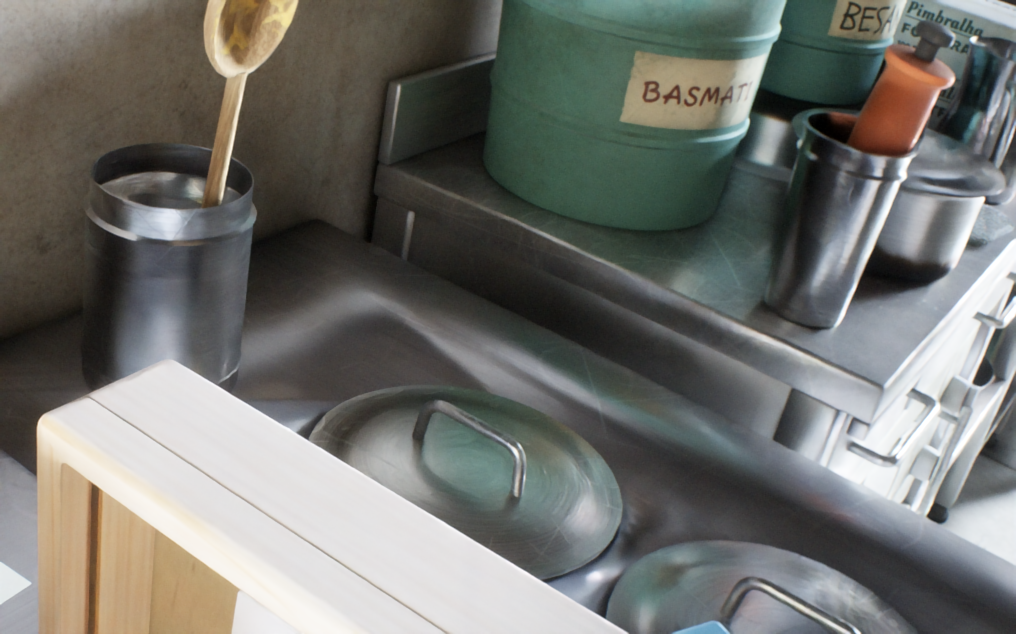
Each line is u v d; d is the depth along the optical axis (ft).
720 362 2.834
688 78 2.864
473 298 2.938
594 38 2.880
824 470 2.430
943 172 2.882
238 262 2.319
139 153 2.443
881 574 2.157
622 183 3.035
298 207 3.213
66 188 2.596
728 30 2.810
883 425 3.201
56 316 2.743
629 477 2.365
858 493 2.369
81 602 1.199
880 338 2.725
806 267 2.677
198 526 0.973
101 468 1.040
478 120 3.570
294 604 0.917
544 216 3.134
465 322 2.836
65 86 2.471
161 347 2.336
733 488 2.357
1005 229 3.323
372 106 3.254
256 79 2.877
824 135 2.540
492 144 3.289
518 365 2.691
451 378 2.625
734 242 3.103
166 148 2.454
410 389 2.538
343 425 2.410
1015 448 7.390
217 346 2.382
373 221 3.497
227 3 2.046
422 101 3.317
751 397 2.804
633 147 2.978
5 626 1.637
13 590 1.696
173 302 2.286
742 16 2.800
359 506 1.001
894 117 2.462
